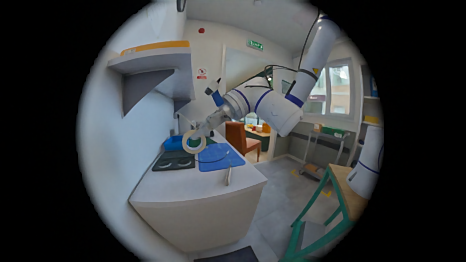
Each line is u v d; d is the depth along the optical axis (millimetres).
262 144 2391
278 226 596
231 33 1011
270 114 236
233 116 282
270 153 1918
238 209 318
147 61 154
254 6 538
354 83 588
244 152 1441
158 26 241
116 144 167
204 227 286
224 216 303
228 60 2241
